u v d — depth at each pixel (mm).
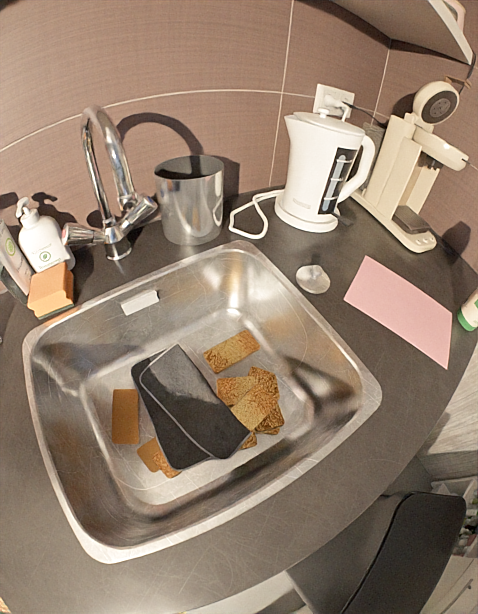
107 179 360
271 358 501
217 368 475
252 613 443
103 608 89
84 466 273
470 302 337
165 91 287
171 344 510
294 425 421
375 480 220
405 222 482
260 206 534
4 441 204
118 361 472
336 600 216
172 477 340
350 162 369
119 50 187
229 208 522
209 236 437
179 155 404
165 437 382
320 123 310
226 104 359
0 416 224
